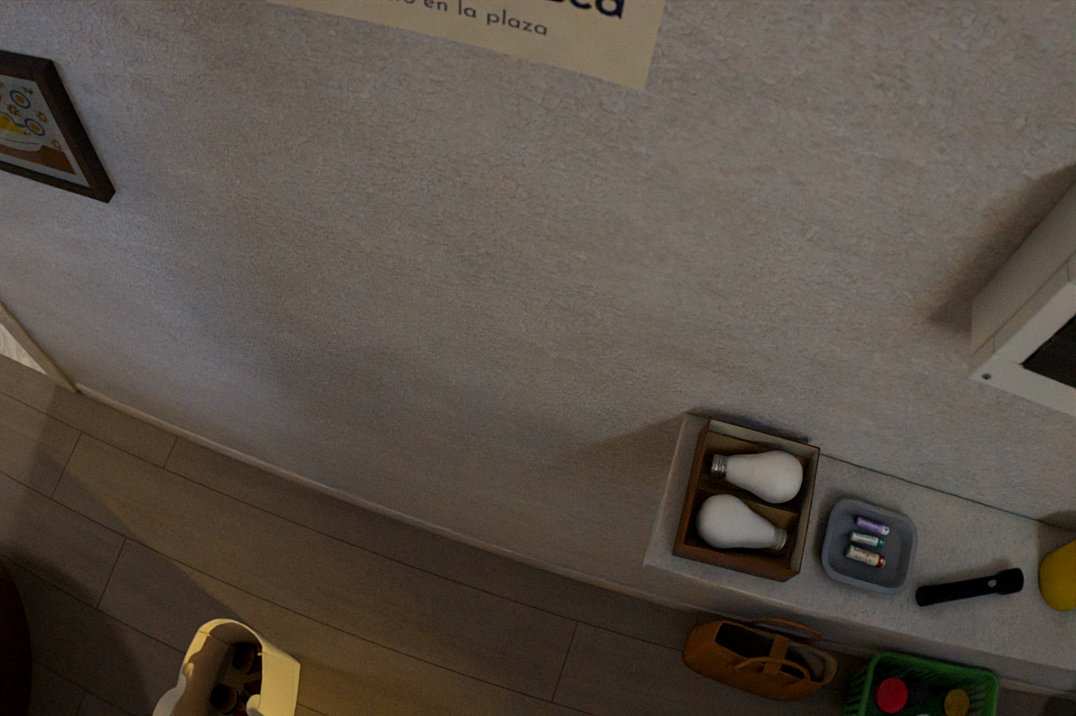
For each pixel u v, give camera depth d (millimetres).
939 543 930
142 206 976
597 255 778
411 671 1740
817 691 1761
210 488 1891
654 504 1299
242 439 1769
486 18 566
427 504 1712
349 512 1893
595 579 1798
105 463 1892
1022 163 508
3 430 1901
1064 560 860
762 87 543
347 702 1696
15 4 684
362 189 802
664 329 851
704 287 767
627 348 908
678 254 737
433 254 866
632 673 1768
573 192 710
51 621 1699
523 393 1090
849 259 665
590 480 1291
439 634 1782
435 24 585
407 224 832
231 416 1642
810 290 718
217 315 1200
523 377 1049
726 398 934
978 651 872
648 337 875
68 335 1581
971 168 532
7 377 1968
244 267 1031
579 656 1779
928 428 849
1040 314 517
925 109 505
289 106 720
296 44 645
